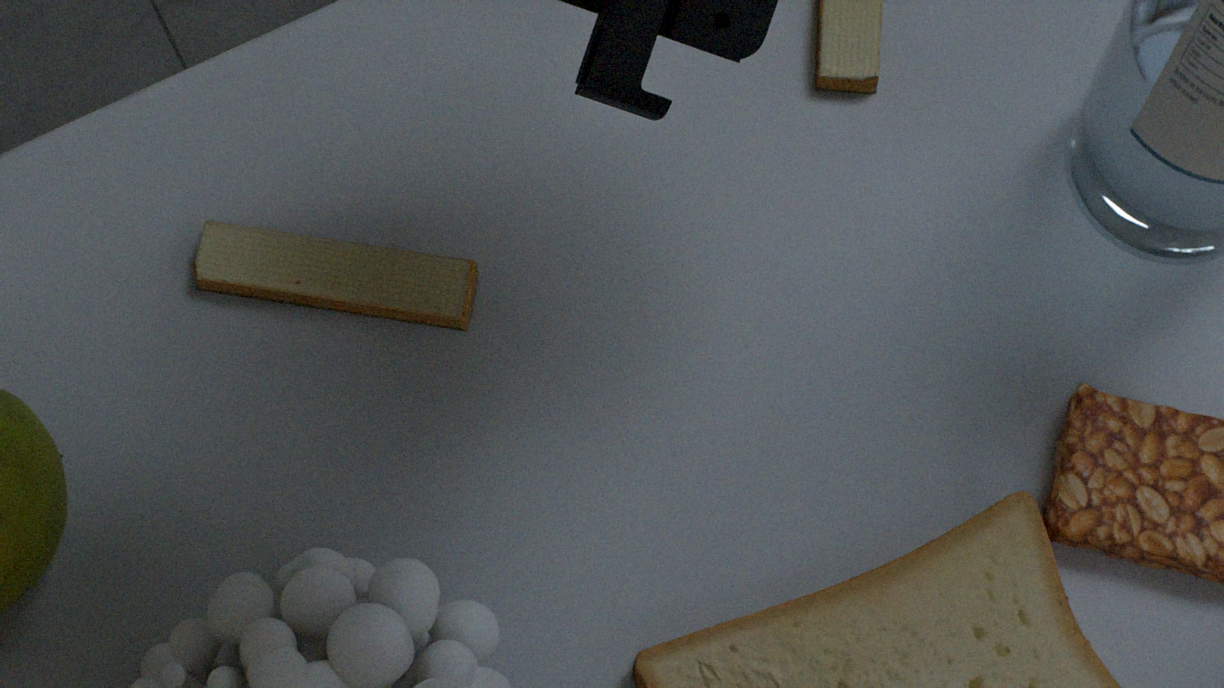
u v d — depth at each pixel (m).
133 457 0.664
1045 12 0.713
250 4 1.532
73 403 0.669
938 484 0.665
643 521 0.660
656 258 0.685
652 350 0.676
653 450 0.667
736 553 0.658
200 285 0.676
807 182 0.694
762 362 0.676
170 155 0.694
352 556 0.656
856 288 0.683
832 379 0.674
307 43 0.706
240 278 0.671
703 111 0.701
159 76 1.515
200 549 0.656
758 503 0.662
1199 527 0.647
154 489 0.661
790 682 0.631
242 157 0.694
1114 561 0.658
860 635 0.636
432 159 0.694
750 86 0.703
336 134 0.696
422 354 0.675
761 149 0.697
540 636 0.649
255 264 0.672
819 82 0.699
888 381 0.674
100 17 1.528
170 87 0.701
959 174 0.695
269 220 0.687
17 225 0.686
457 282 0.672
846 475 0.665
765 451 0.667
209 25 1.527
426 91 0.701
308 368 0.673
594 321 0.679
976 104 0.703
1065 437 0.656
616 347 0.677
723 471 0.665
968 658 0.634
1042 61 0.708
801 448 0.668
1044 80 0.706
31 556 0.607
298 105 0.699
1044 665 0.634
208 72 0.702
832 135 0.699
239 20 1.529
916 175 0.695
